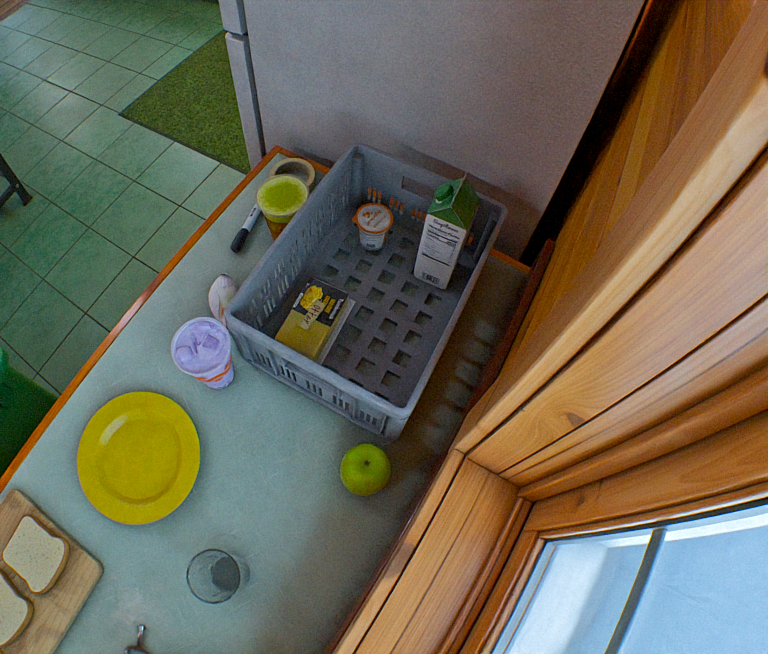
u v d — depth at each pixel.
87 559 0.658
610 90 1.223
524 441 0.452
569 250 0.627
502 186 0.874
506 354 0.750
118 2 3.058
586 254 0.473
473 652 0.432
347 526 0.719
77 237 2.055
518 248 0.978
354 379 0.820
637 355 0.264
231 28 0.909
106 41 2.803
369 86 0.858
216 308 0.838
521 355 0.434
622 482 0.353
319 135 1.044
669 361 0.251
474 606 0.492
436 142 0.880
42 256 2.007
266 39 0.891
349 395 0.698
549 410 0.376
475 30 0.656
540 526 0.482
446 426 0.796
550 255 0.839
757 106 0.131
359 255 0.934
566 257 0.625
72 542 0.670
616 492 0.354
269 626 0.644
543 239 1.293
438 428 0.794
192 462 0.741
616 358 0.278
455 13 0.651
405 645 0.482
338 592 0.672
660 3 0.734
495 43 0.656
